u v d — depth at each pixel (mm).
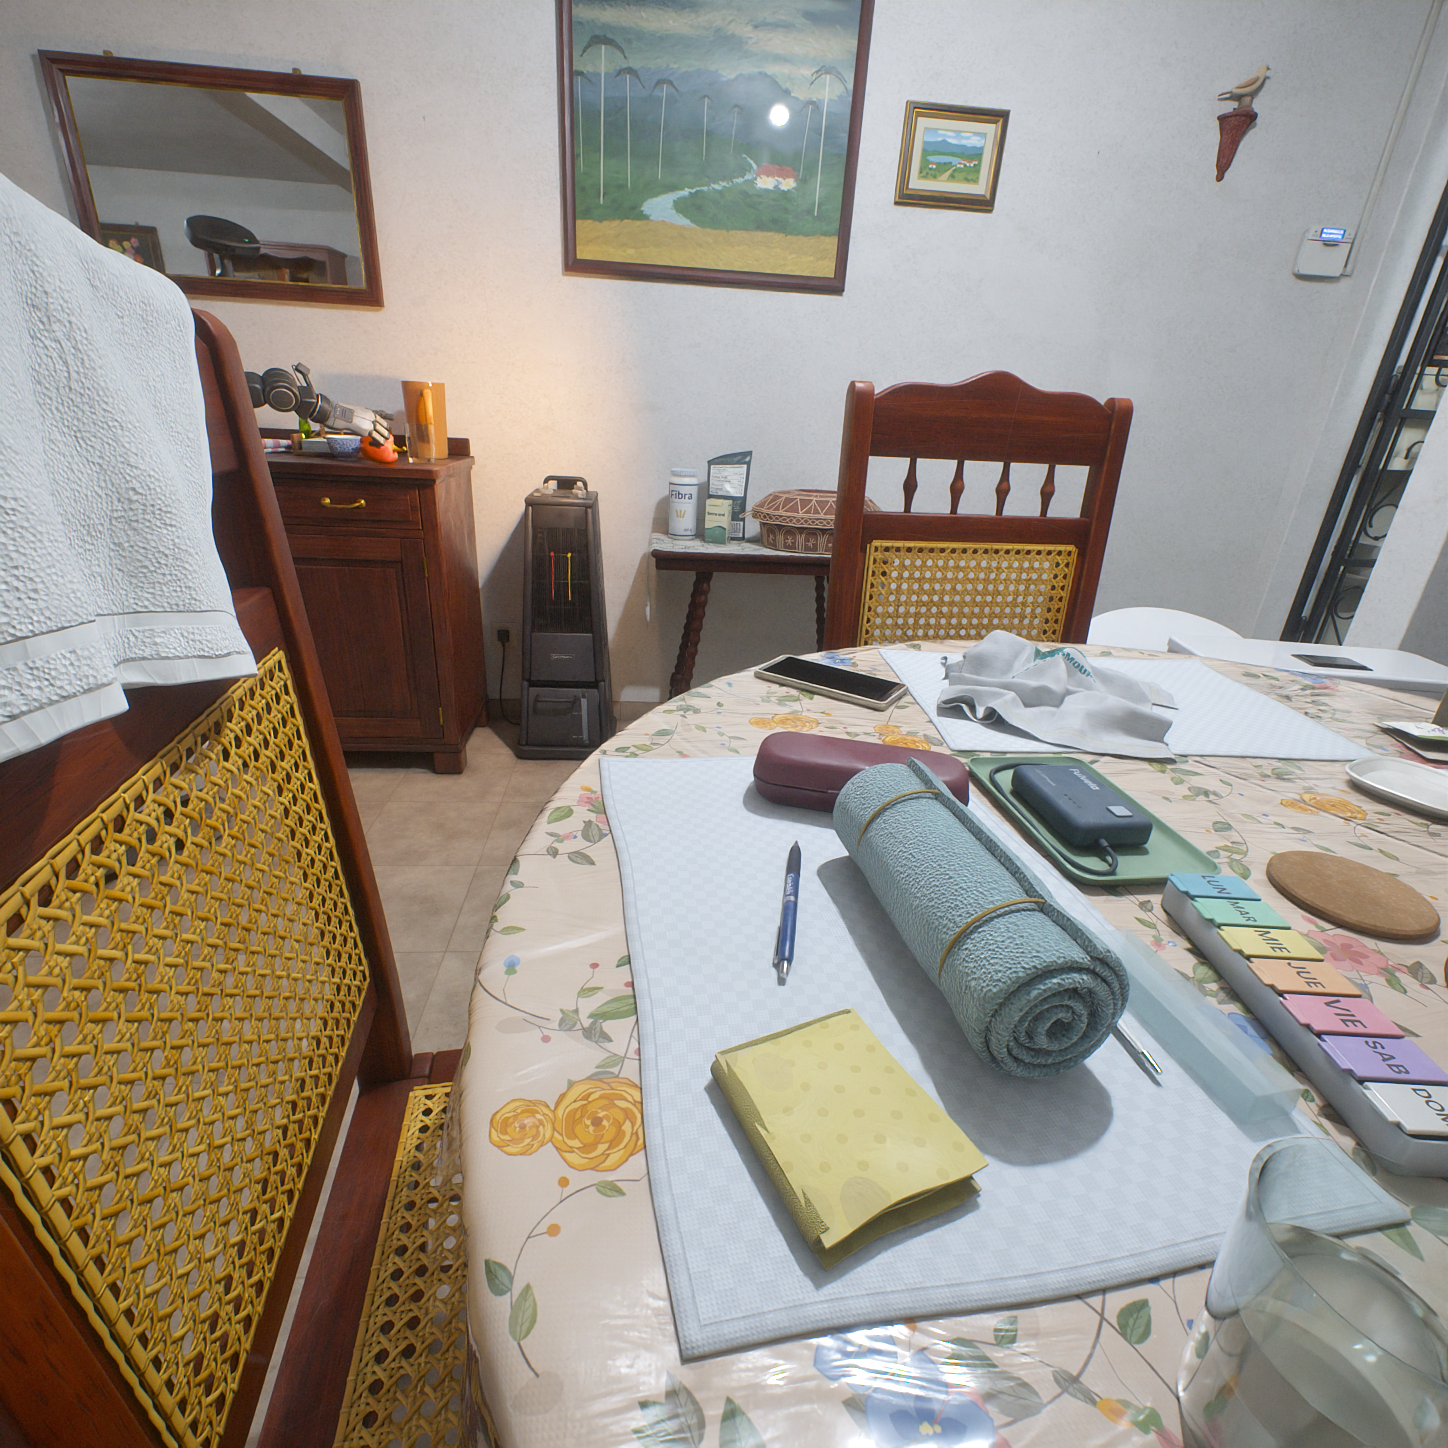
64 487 293
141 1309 305
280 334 2083
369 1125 649
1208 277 2214
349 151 1920
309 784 536
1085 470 2413
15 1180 249
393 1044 678
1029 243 2141
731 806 579
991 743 714
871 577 1062
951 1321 260
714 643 2546
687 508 2195
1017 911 358
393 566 1948
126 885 321
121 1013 309
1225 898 461
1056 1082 354
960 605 1102
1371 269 2194
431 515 1899
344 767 588
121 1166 301
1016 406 1019
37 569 243
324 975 530
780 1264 271
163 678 334
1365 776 685
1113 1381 246
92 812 306
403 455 2123
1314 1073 361
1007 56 1964
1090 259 2170
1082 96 2012
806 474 2348
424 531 1913
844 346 2210
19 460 244
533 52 1883
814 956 426
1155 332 2263
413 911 1614
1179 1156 321
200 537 379
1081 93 2009
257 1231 403
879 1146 301
